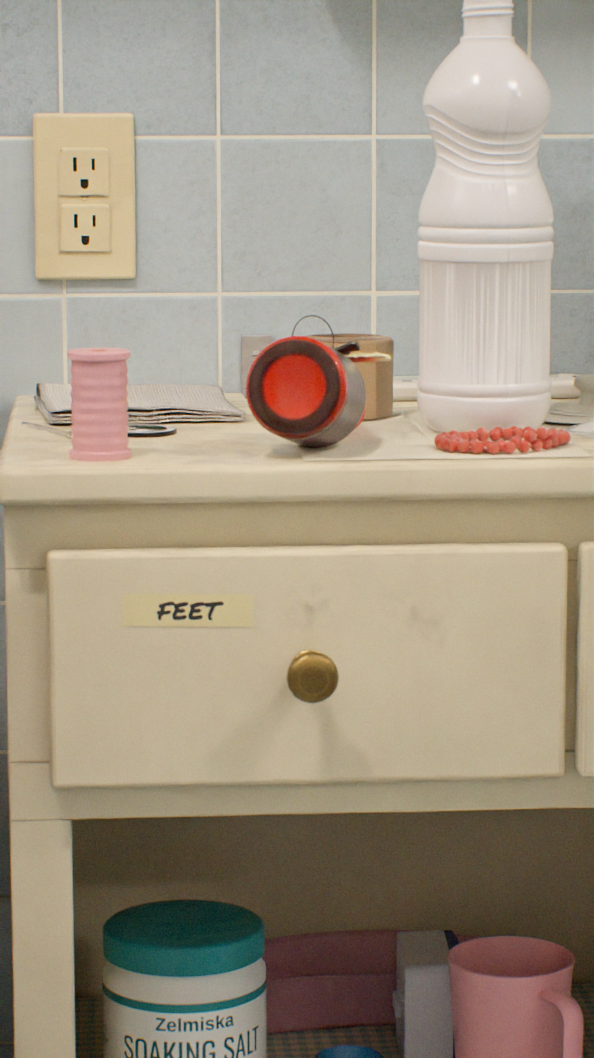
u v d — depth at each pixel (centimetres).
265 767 152.2
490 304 158.7
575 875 192.9
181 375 185.6
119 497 148.8
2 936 191.1
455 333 159.5
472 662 152.2
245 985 163.5
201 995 161.8
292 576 150.5
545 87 159.2
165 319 184.9
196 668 151.0
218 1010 162.3
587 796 156.1
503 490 150.4
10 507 150.7
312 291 185.5
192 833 190.1
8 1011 192.1
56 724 150.8
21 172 182.5
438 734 152.7
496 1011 165.1
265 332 185.6
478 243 158.2
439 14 183.0
